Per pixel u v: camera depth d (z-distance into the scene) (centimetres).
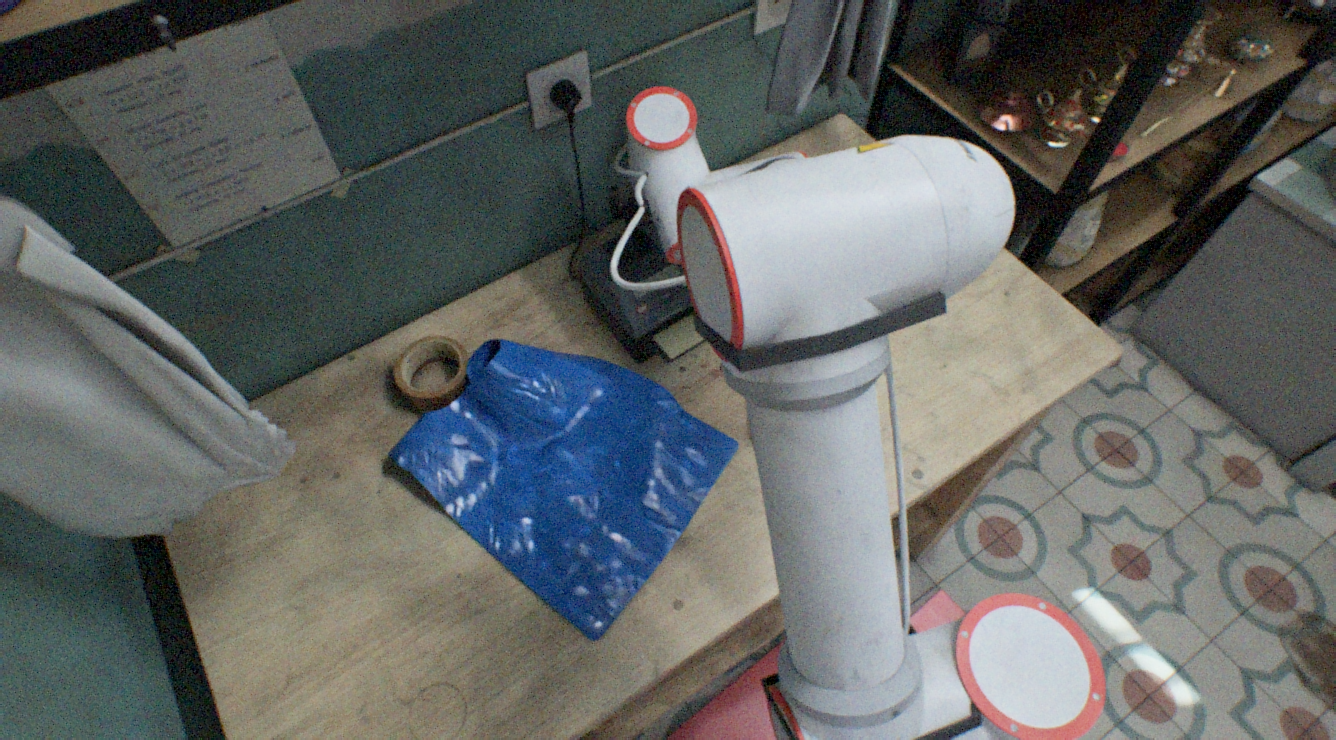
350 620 89.8
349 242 97.0
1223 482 184.2
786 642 65.9
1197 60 126.8
